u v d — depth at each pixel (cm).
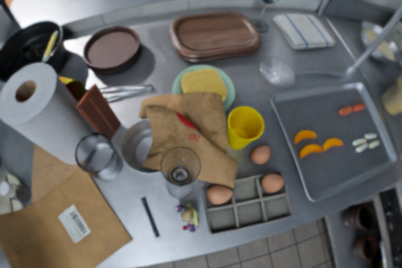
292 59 64.1
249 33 63.7
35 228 43.3
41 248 41.1
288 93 56.3
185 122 47.6
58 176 50.6
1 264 42.7
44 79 32.8
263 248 127.5
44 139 36.7
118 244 45.7
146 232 47.1
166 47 64.6
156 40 65.7
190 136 46.3
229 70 61.7
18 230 39.4
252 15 71.0
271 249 127.2
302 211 48.5
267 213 48.2
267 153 49.1
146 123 50.8
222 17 66.1
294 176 51.4
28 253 37.3
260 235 46.9
